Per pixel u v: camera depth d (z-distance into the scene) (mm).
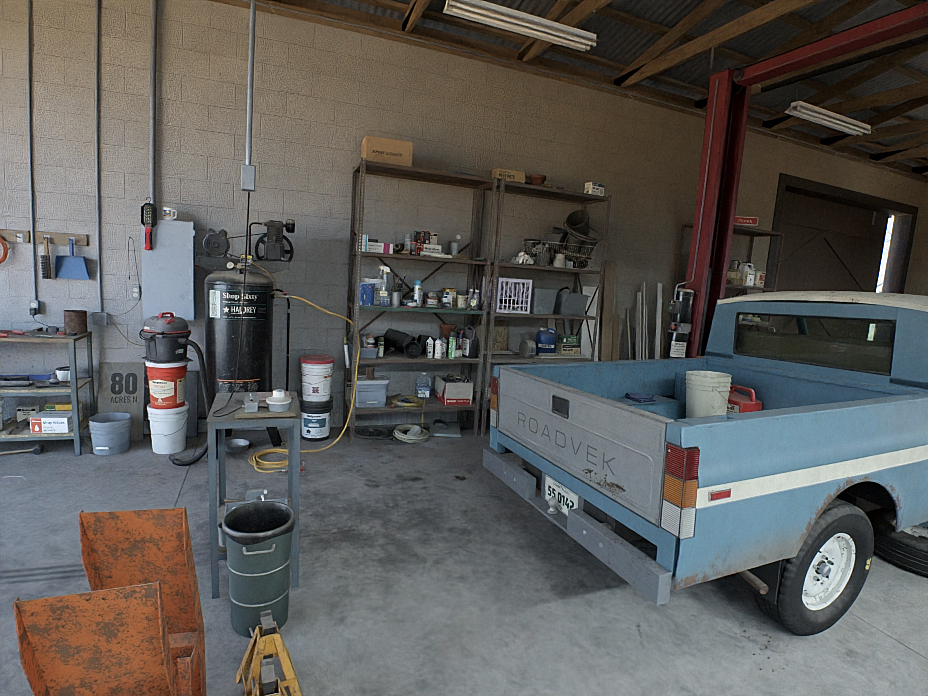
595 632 2217
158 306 3938
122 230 3889
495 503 3437
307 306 4519
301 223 4378
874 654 2139
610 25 4698
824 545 2221
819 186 6689
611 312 5658
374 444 4402
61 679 1051
